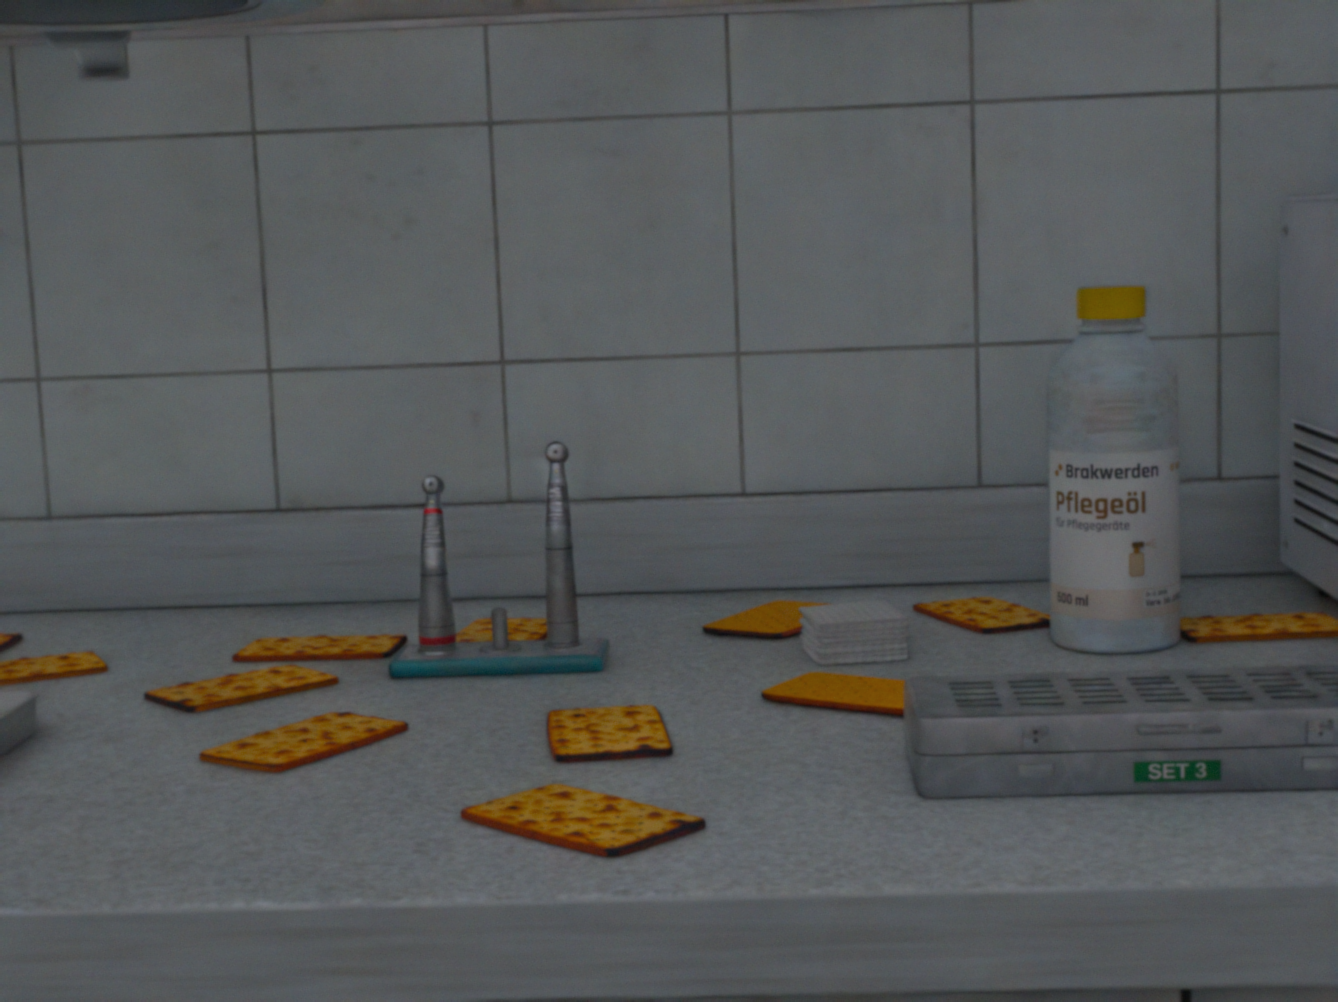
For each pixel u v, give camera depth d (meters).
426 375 1.325
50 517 1.352
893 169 1.294
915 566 1.313
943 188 1.294
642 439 1.324
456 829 0.814
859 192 1.297
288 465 1.337
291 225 1.316
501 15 1.292
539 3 1.294
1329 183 1.283
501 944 0.729
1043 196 1.292
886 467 1.319
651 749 0.911
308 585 1.334
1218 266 1.292
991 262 1.299
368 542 1.328
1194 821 0.785
